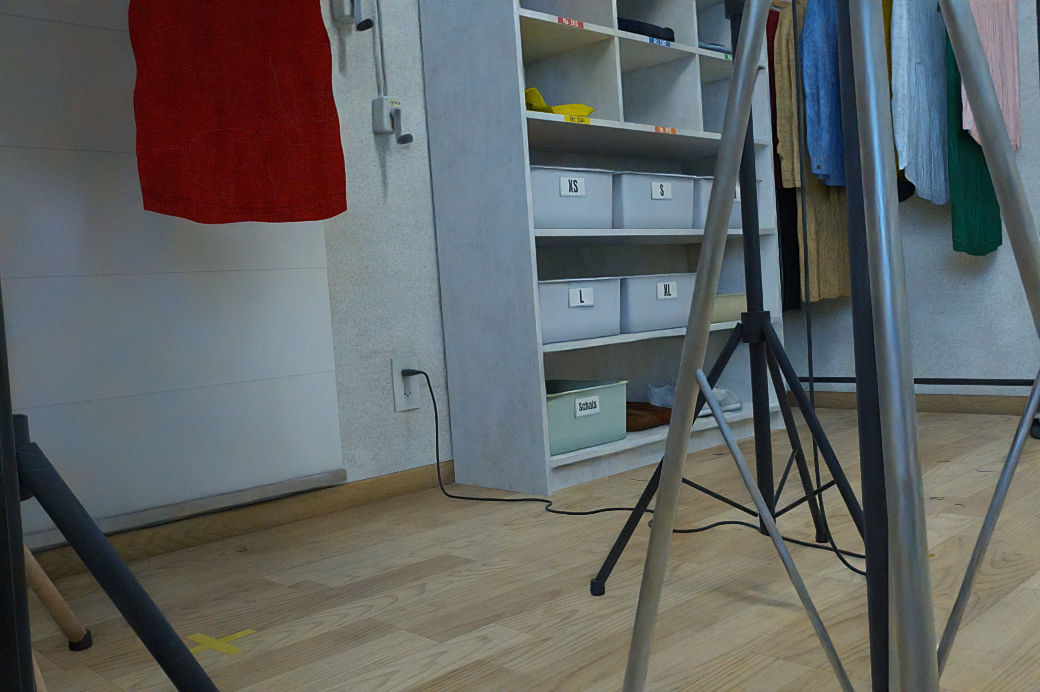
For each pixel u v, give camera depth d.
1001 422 3.019
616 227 2.709
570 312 2.512
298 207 1.887
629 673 0.956
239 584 1.801
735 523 1.984
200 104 1.757
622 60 2.887
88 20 1.969
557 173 2.478
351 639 1.456
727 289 3.314
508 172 2.397
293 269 2.299
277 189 1.858
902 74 2.812
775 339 1.503
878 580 0.750
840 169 3.127
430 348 2.624
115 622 1.623
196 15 1.756
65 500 0.556
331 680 1.300
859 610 1.424
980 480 2.227
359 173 2.467
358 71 2.469
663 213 2.797
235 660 1.402
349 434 2.437
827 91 2.997
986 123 0.762
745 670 1.234
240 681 1.320
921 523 0.556
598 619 1.466
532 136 2.645
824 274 3.251
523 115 2.352
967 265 3.216
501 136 2.404
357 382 2.455
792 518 1.999
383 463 2.509
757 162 3.184
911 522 0.555
